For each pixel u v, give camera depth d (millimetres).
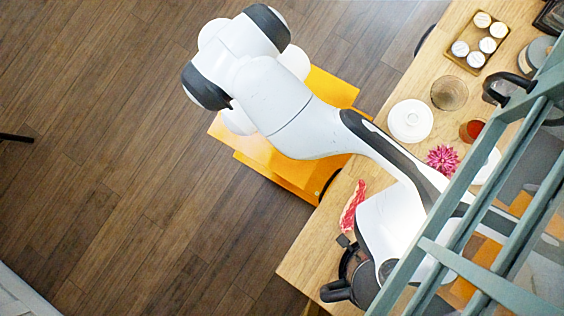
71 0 2640
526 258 467
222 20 1025
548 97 587
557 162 407
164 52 2505
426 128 1311
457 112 1367
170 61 2491
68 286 2364
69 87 2551
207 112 2414
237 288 2244
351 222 1349
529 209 401
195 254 2300
